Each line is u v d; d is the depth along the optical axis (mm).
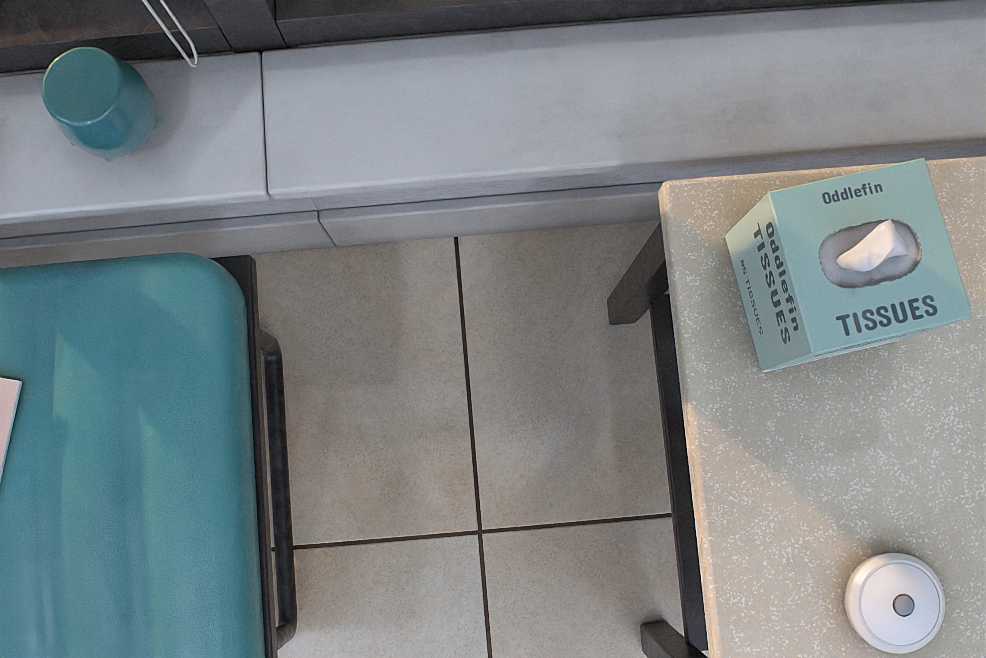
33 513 813
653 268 926
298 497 1245
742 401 762
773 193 658
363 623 1222
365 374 1268
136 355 839
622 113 880
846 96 882
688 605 1059
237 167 874
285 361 1271
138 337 841
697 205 785
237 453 835
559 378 1267
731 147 875
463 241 1293
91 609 802
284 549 1212
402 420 1259
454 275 1287
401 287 1285
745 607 739
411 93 883
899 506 749
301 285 1285
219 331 840
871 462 754
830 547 745
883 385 763
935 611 716
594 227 1296
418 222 1201
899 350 767
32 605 804
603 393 1264
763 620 737
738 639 735
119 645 799
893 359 766
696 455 757
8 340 837
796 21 893
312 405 1262
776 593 740
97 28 841
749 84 884
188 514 813
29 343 838
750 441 757
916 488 751
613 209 1218
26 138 878
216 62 888
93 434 823
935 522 747
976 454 755
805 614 738
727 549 745
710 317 772
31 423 826
